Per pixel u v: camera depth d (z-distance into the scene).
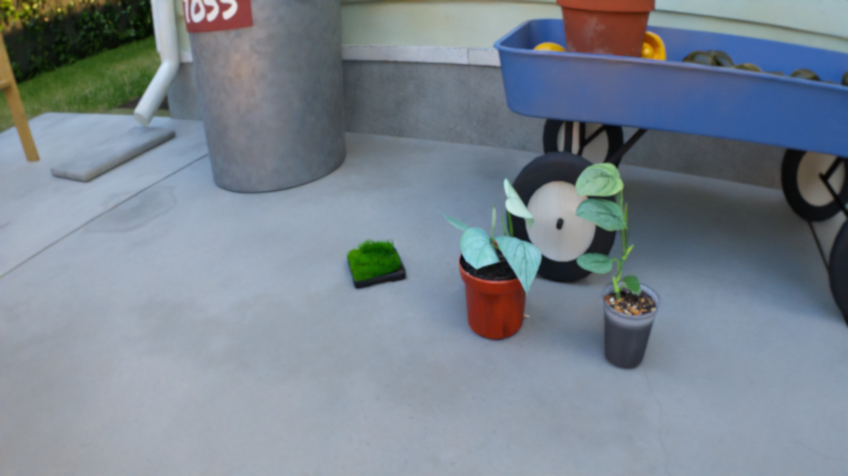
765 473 0.582
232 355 0.853
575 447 0.663
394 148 1.648
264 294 1.003
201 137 1.901
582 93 0.874
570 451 0.658
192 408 0.750
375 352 0.849
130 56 3.826
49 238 1.265
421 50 1.598
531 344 0.843
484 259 0.802
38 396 0.760
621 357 0.769
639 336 0.747
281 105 1.342
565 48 1.218
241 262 1.109
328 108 1.441
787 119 0.756
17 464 0.636
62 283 1.066
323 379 0.800
